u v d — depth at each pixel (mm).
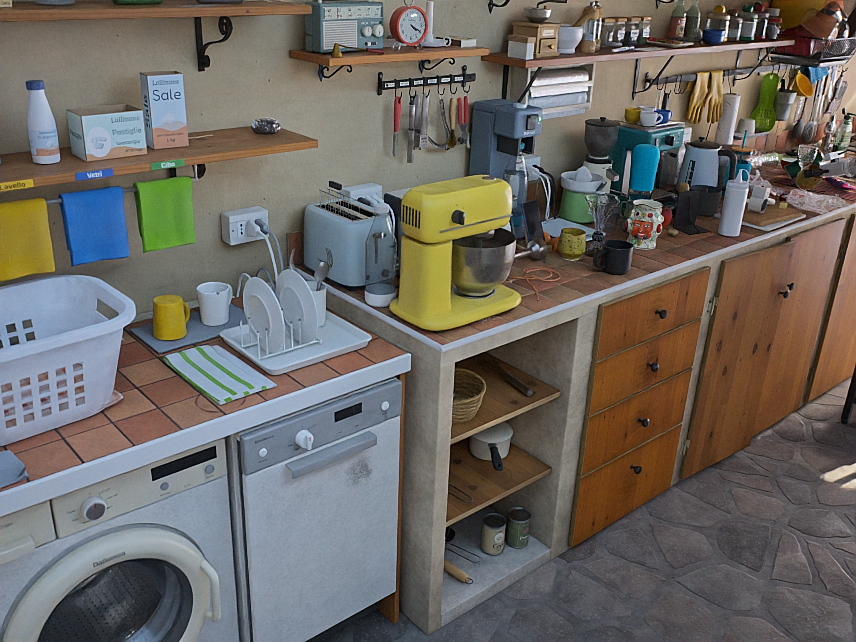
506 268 2184
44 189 1986
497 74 2813
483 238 2173
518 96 2853
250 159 2315
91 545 1716
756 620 2525
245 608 2079
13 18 1626
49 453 1638
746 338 3055
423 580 2362
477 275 2155
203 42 2118
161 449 1702
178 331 2096
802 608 2579
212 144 2061
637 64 3271
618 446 2732
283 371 1966
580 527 2749
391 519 2257
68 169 1799
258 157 2329
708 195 3095
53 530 1669
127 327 2169
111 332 1702
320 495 2049
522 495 2757
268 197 2393
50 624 2119
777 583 2680
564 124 3120
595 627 2478
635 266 2612
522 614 2512
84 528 1713
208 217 2291
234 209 2334
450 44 2516
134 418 1767
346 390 1984
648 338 2626
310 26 2202
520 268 2559
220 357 2019
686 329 2766
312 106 2388
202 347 2043
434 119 2698
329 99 2417
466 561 2642
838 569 2750
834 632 2492
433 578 2341
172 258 2262
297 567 2081
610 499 2818
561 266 2589
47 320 1880
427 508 2257
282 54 2272
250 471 1873
